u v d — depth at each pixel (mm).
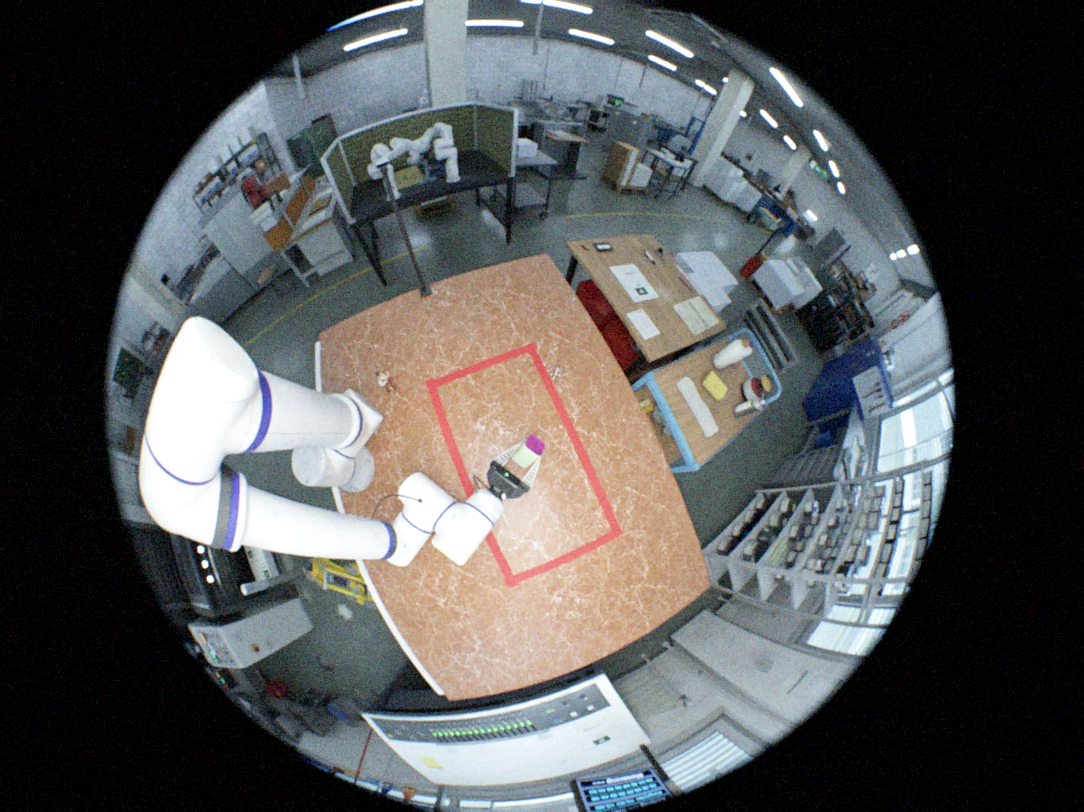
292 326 1967
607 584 766
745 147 5353
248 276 1733
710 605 1433
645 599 745
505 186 2544
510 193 1832
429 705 568
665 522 852
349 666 997
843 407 1513
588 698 527
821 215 4020
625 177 2928
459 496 836
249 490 201
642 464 920
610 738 361
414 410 918
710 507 1737
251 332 1908
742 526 1480
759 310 1509
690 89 3384
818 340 2756
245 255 1466
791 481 1453
